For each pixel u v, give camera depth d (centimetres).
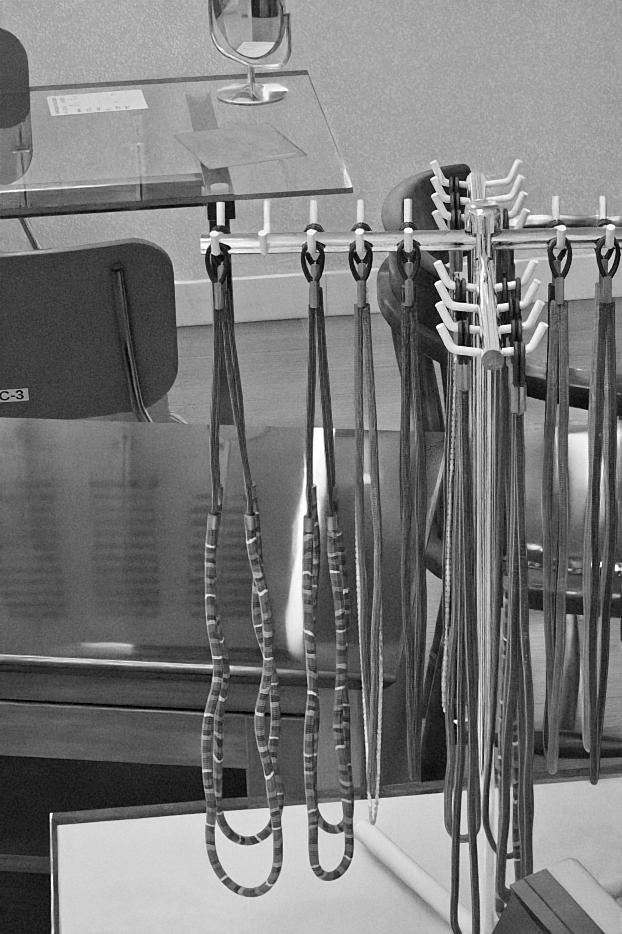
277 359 464.9
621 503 290.9
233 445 229.6
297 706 195.6
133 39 457.5
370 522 213.7
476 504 116.7
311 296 111.3
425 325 276.3
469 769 112.8
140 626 197.5
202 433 232.4
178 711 197.6
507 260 118.0
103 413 299.7
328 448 114.7
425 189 297.4
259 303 481.5
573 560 284.0
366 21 460.9
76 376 295.8
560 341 111.9
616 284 488.2
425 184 297.4
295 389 451.2
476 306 106.2
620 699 345.0
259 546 119.7
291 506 217.1
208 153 342.6
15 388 295.4
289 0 457.6
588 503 117.7
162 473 224.4
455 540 113.5
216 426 116.9
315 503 118.5
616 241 109.7
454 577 114.4
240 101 363.9
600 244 109.8
